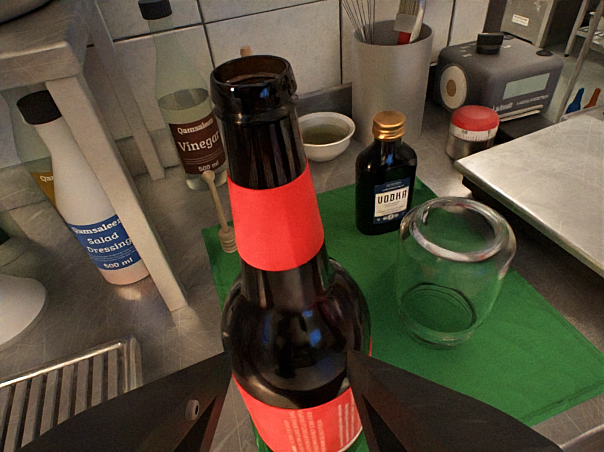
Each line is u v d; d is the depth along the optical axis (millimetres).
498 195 429
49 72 234
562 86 2570
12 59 224
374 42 581
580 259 362
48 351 386
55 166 352
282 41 573
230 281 429
